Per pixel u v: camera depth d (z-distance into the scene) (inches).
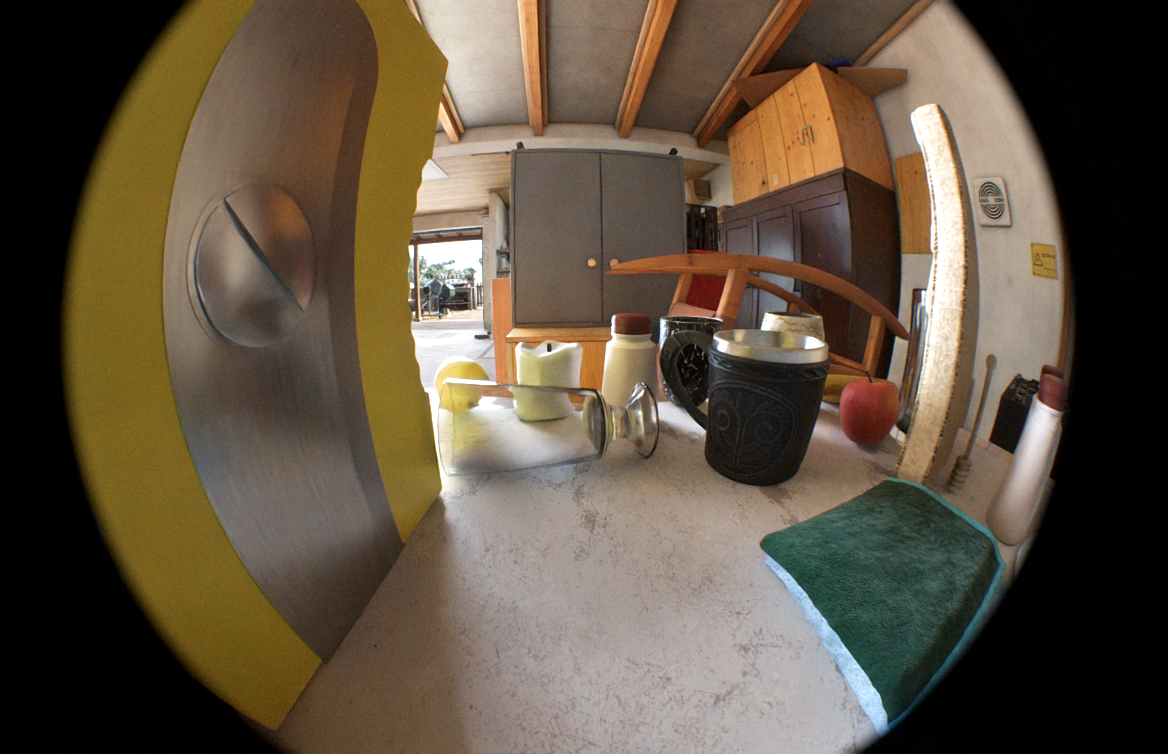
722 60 54.54
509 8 42.58
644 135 90.74
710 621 3.58
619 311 53.71
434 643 3.17
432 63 5.31
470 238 311.43
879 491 4.51
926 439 4.29
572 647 3.40
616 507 7.26
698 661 2.80
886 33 19.00
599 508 7.26
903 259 42.15
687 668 2.71
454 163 133.39
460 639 3.37
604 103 78.88
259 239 2.26
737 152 80.36
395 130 4.79
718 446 8.26
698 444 10.22
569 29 50.26
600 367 45.72
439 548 5.57
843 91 37.76
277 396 2.80
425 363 143.05
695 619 3.70
